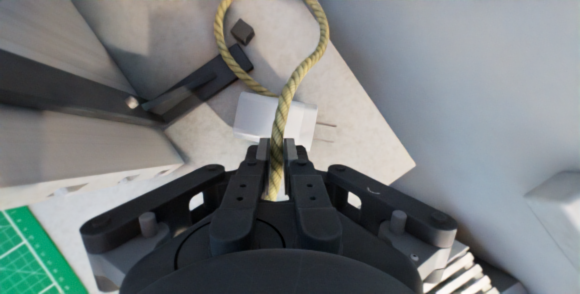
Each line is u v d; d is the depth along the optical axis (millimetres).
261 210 98
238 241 72
